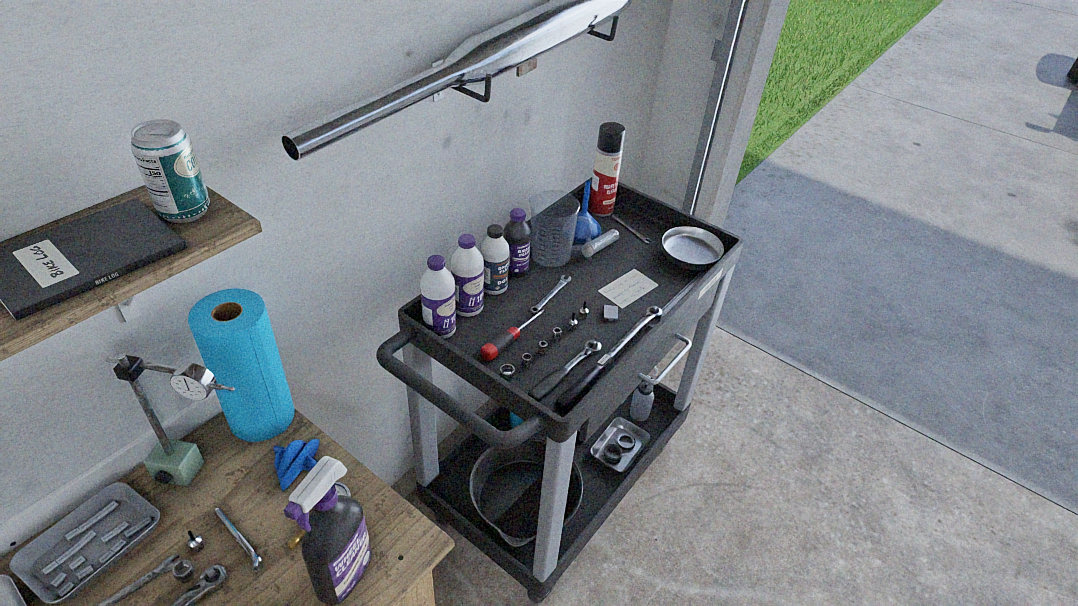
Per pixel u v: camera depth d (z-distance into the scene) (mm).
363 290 1455
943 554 2016
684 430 2288
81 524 1087
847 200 3406
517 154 1686
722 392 2423
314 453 1200
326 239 1301
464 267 1393
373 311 1515
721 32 1918
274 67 1051
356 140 1248
